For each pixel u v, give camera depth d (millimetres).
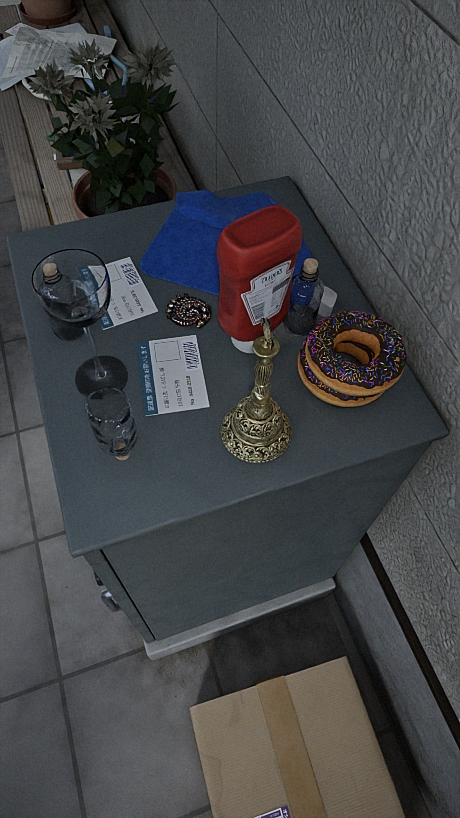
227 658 1141
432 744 915
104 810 1006
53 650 1143
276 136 833
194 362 630
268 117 842
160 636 1044
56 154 1108
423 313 594
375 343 582
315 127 708
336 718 923
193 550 658
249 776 879
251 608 1112
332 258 723
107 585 665
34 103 1431
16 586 1208
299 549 838
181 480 556
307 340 586
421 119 509
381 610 970
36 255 715
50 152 1327
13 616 1176
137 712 1088
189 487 552
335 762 891
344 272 711
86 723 1076
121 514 536
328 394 585
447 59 457
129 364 629
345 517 771
